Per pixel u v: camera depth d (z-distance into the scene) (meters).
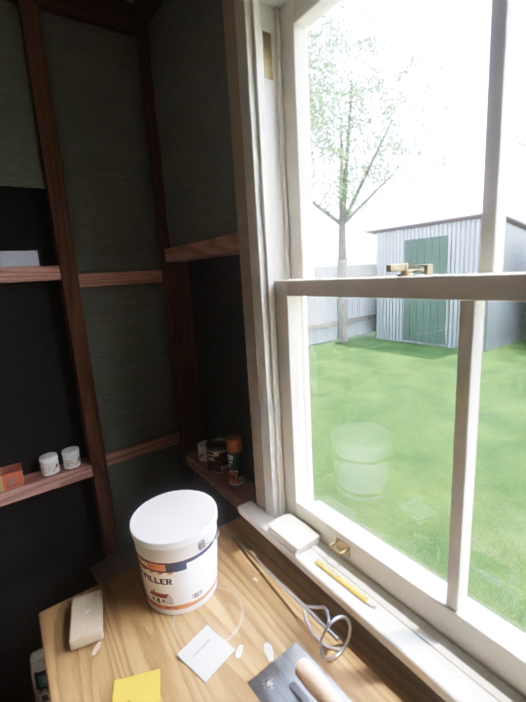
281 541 0.884
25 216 1.206
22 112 1.104
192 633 0.747
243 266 0.915
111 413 1.364
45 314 1.274
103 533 1.394
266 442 0.955
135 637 0.745
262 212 0.839
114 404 1.366
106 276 1.287
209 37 0.913
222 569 0.907
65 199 1.187
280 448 0.948
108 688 0.653
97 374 1.322
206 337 1.374
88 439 1.320
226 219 0.990
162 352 1.446
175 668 0.681
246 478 1.284
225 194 0.972
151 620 0.781
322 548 0.863
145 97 1.258
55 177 1.164
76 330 1.254
